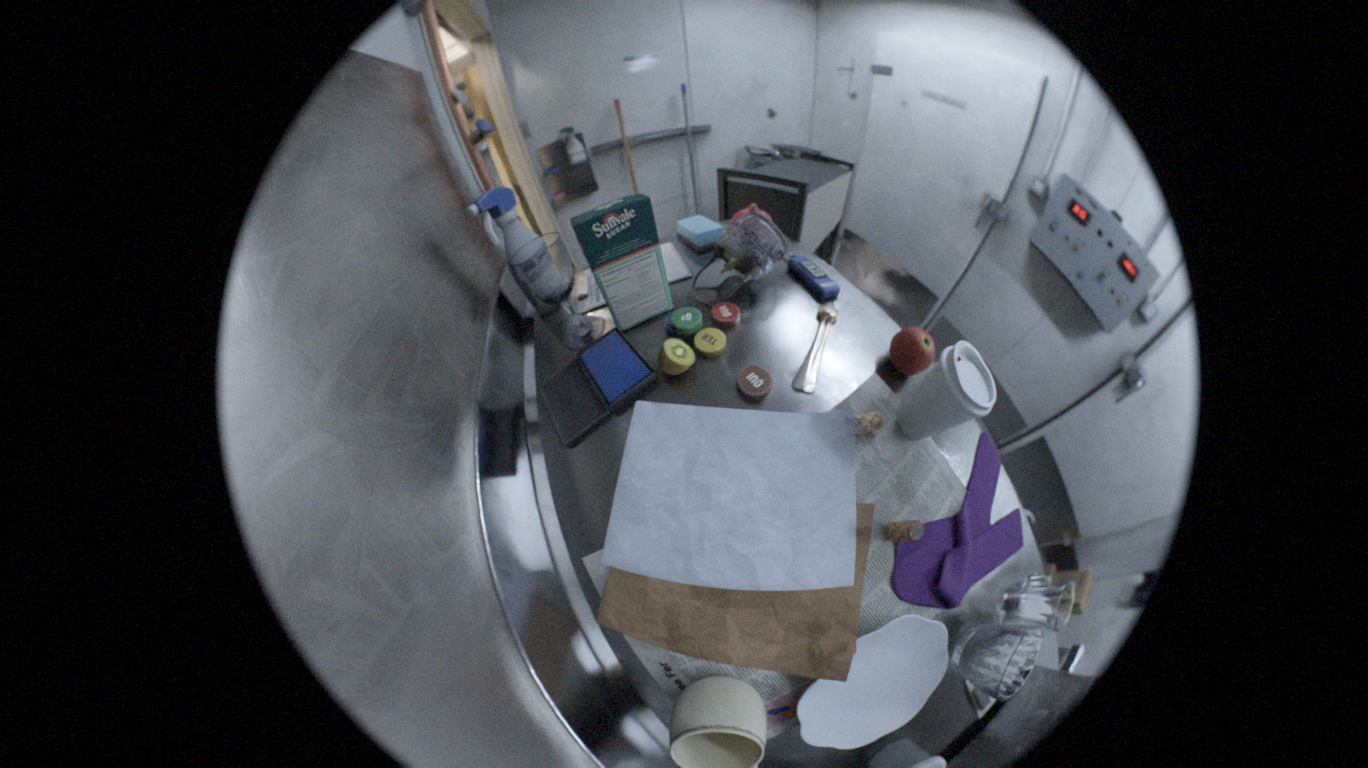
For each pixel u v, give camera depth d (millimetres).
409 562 51
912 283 1205
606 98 690
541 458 253
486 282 279
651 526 213
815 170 701
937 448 223
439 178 139
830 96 853
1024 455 666
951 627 101
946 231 808
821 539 194
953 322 1087
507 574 118
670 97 811
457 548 97
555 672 81
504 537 141
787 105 1006
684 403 284
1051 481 444
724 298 350
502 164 758
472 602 78
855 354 305
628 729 67
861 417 236
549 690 61
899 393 269
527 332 361
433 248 151
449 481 123
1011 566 108
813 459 238
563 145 815
